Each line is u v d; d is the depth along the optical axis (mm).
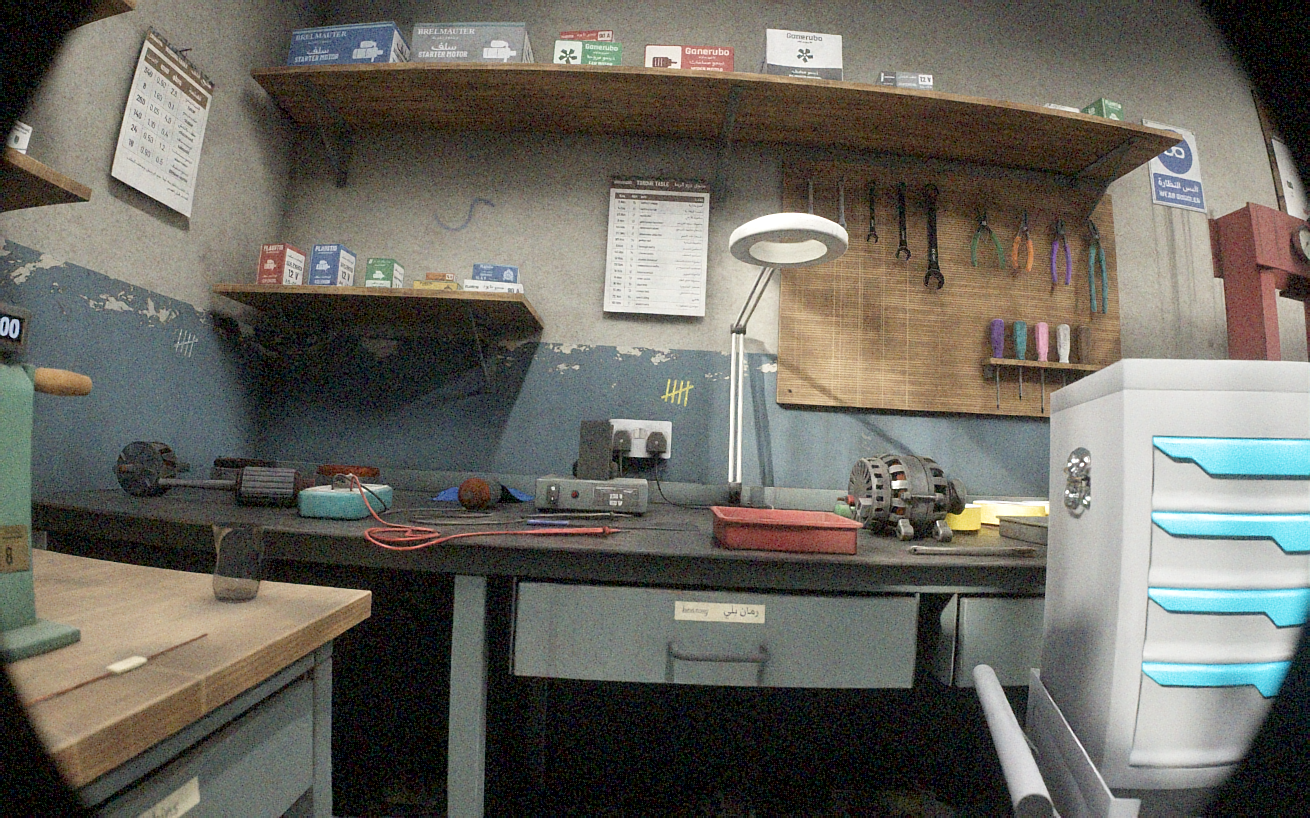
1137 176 1476
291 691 543
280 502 894
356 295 1169
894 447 1415
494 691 1363
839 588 737
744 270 1442
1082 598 539
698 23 1490
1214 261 1244
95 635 423
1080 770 458
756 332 1431
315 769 593
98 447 922
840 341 1415
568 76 1223
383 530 734
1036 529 895
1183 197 1470
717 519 827
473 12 1487
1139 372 453
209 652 431
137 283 992
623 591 725
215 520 716
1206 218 1471
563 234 1444
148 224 1003
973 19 1503
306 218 1442
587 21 1488
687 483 1380
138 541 731
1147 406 448
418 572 1382
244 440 1348
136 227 975
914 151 1440
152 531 733
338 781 1177
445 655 1368
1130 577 442
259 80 1222
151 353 1041
